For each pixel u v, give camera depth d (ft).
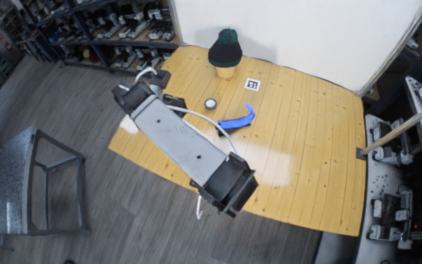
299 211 1.910
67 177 4.536
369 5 1.448
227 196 0.861
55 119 5.817
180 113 1.397
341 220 1.799
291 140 2.381
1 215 1.368
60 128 5.562
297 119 2.546
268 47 2.914
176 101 1.370
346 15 1.768
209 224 4.117
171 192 4.520
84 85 6.760
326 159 2.226
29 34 6.834
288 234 3.924
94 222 3.905
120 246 3.651
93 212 4.057
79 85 6.800
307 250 3.657
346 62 2.442
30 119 5.911
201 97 2.757
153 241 3.824
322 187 2.039
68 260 3.033
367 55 2.094
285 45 2.688
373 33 1.744
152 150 2.325
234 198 0.727
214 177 0.781
